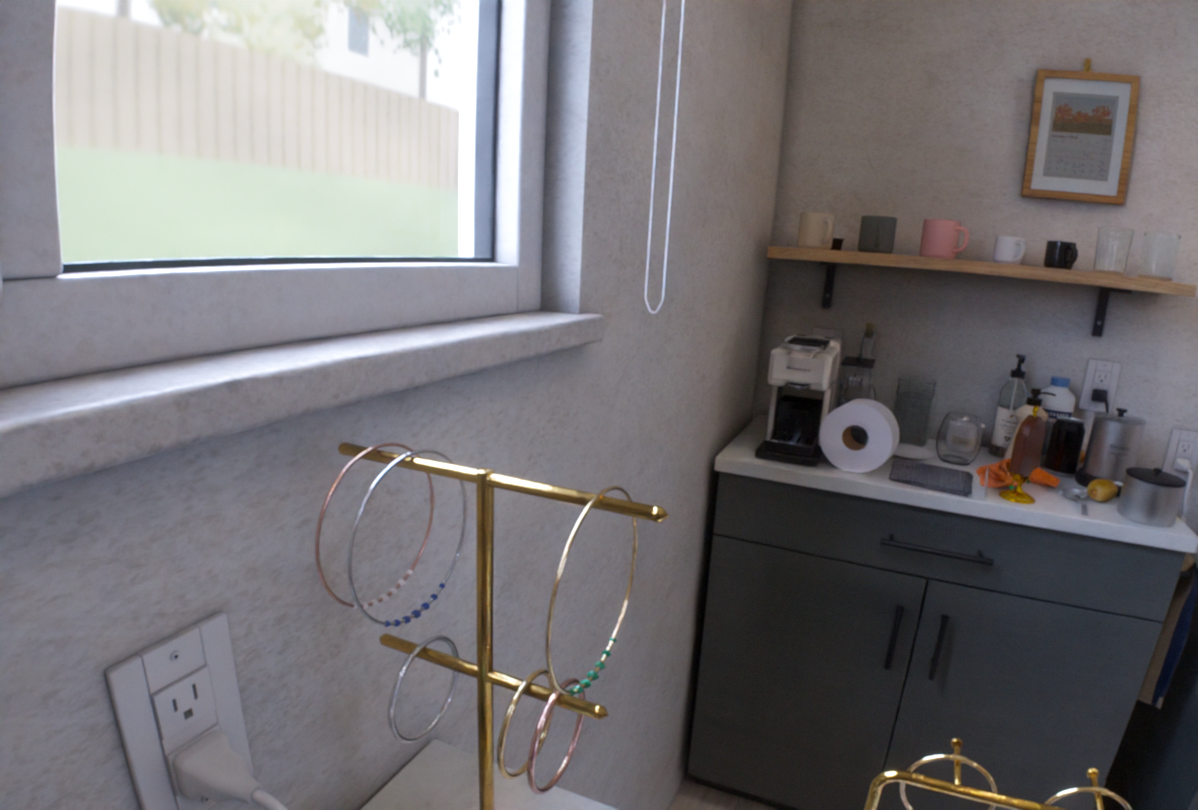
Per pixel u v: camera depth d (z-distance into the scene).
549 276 0.721
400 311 0.526
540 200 0.696
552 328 0.626
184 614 0.337
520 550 0.677
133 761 0.309
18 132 0.262
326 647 0.441
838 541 1.323
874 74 1.475
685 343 1.100
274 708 0.403
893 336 1.588
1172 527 1.091
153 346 0.345
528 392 0.643
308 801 0.440
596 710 0.368
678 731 1.522
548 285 0.724
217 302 0.378
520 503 0.662
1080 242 1.387
